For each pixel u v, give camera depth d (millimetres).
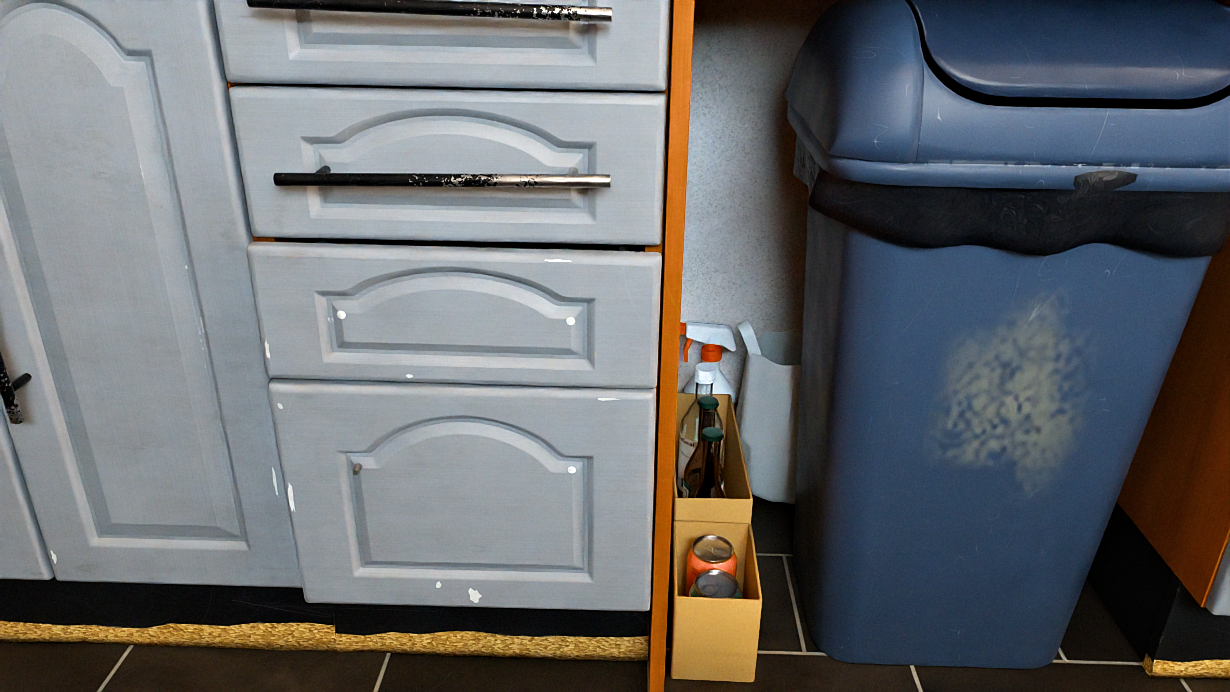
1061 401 975
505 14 745
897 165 835
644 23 782
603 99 811
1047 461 1011
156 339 925
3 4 792
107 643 1182
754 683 1135
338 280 872
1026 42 817
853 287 943
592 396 914
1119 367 954
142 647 1179
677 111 814
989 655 1149
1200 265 904
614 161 833
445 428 939
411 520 986
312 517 987
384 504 978
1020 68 809
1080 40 818
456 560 1007
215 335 920
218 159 843
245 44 799
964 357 954
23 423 971
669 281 882
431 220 862
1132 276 906
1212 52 810
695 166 1418
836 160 864
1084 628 1231
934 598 1108
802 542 1250
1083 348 945
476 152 834
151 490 1004
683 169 836
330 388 921
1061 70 808
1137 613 1188
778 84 1362
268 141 835
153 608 1158
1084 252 896
